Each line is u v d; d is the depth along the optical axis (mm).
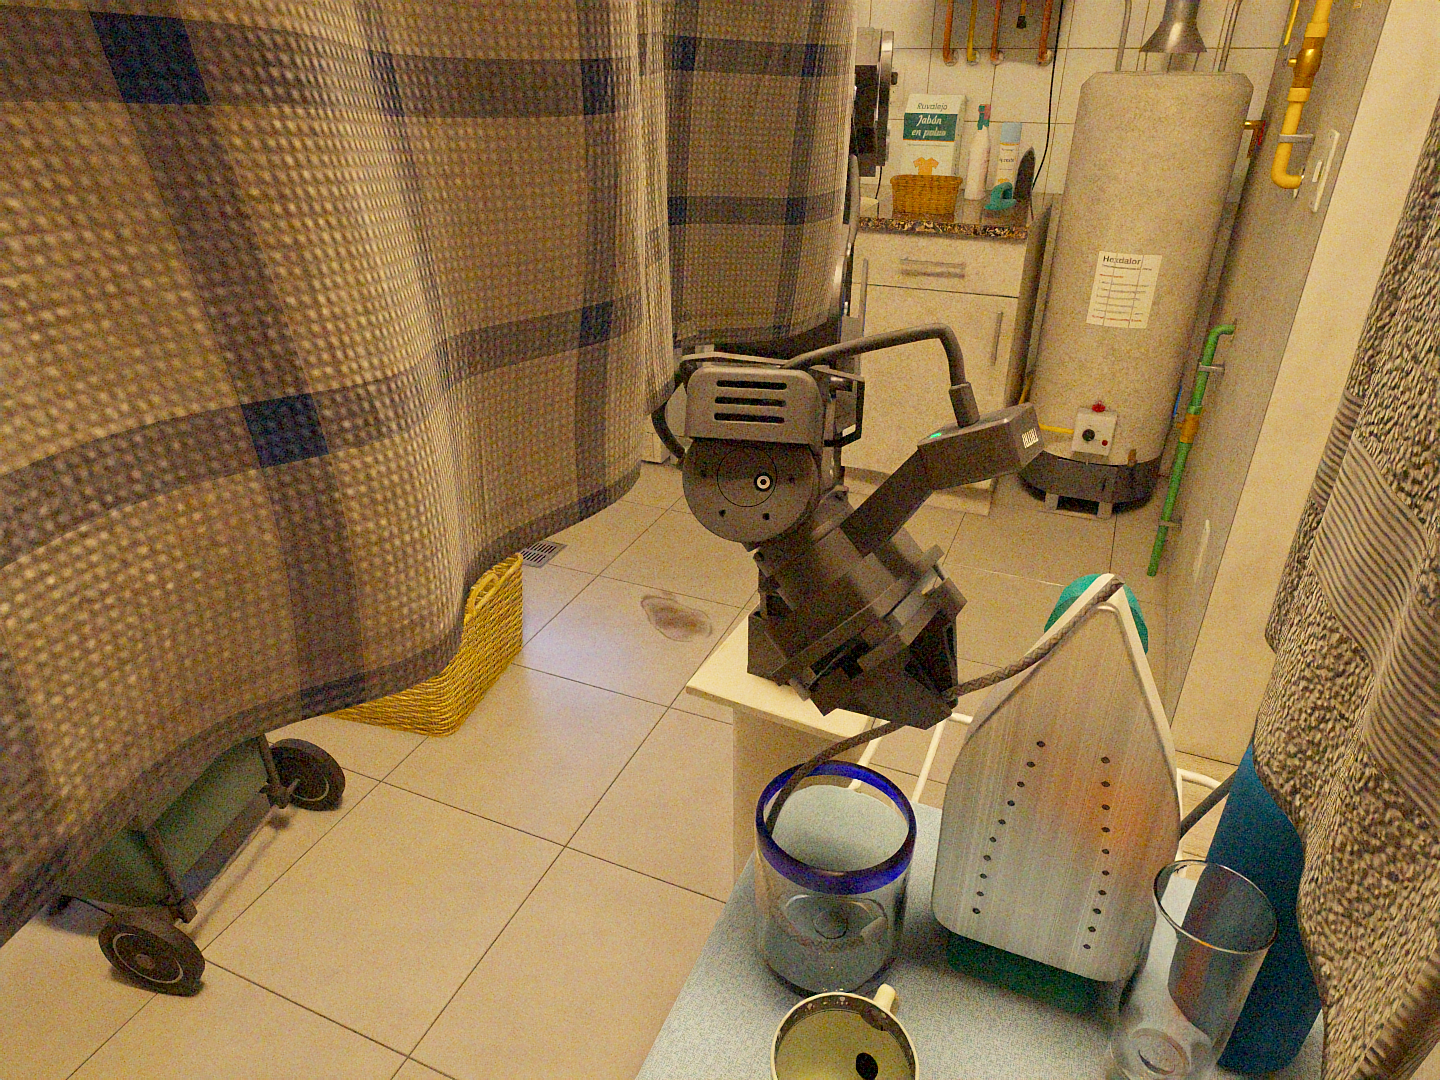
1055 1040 496
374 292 116
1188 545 2258
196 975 1446
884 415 2838
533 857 1729
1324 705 252
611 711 2098
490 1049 1403
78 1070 1379
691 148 249
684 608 2470
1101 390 2680
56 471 94
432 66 129
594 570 2648
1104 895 464
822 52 250
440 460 134
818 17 244
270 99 100
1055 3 2676
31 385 92
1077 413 2699
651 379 228
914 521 2896
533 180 145
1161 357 2622
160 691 110
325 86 106
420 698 1960
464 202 139
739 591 2543
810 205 273
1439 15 1276
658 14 196
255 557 114
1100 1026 503
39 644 94
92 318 95
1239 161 2674
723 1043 496
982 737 449
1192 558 2137
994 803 465
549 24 136
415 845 1757
